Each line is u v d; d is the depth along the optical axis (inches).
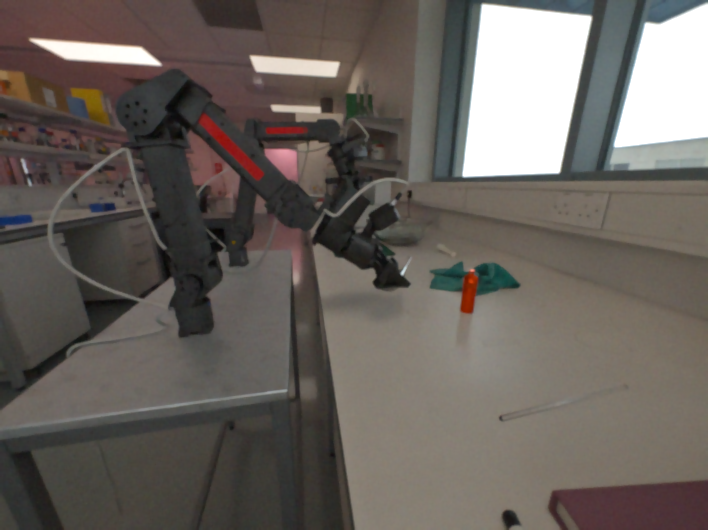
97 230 98.33
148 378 16.15
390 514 9.04
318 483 44.69
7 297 61.62
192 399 14.60
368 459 10.82
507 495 9.60
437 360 16.89
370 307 24.04
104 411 13.82
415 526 8.72
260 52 137.77
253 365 17.33
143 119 15.92
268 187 17.99
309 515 40.40
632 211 24.68
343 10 103.92
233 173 307.96
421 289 28.16
